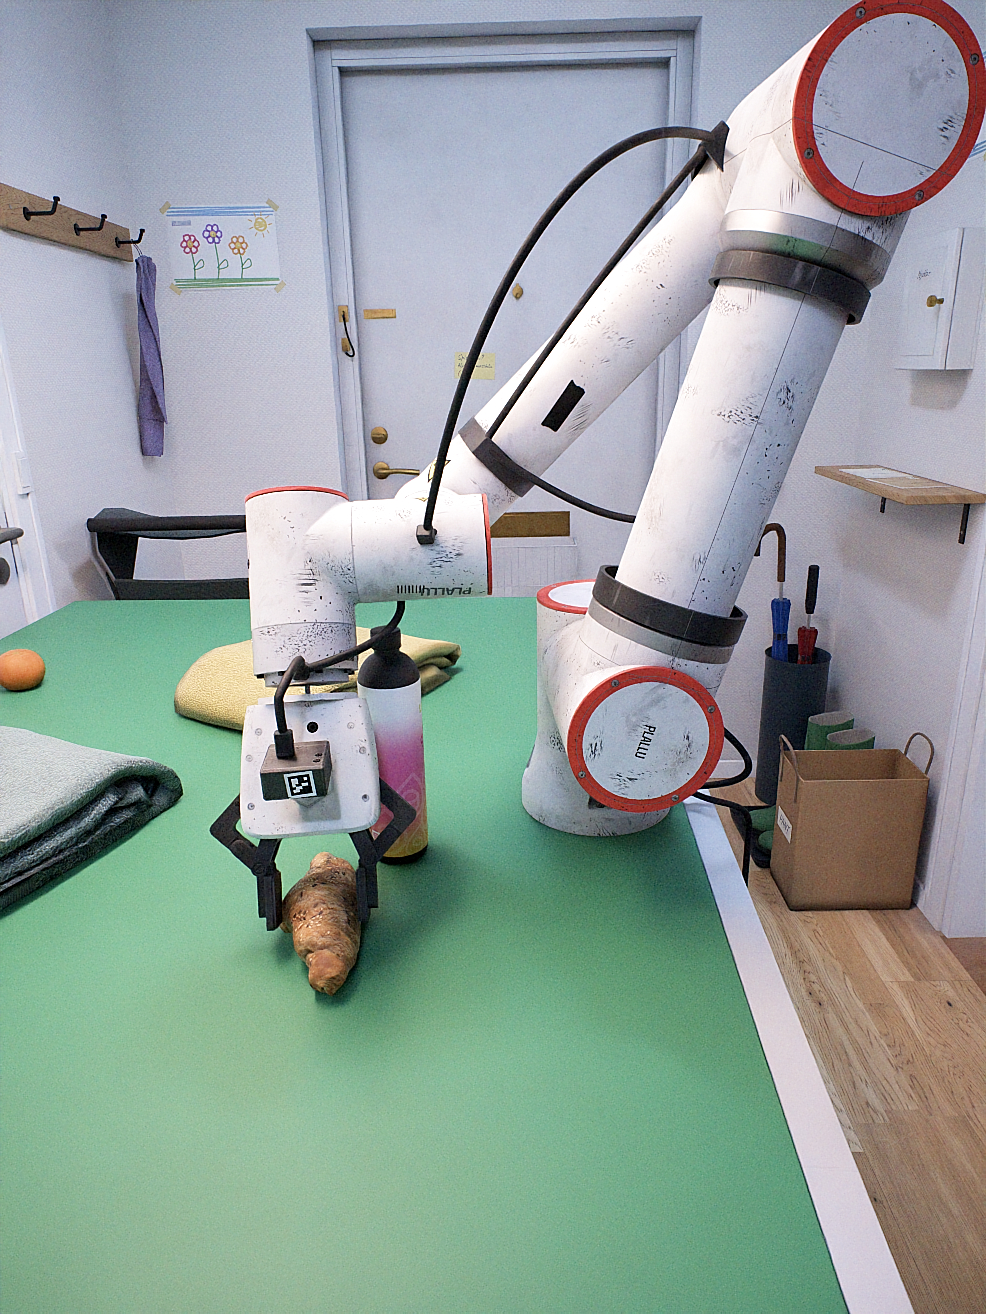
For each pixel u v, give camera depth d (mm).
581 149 2373
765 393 571
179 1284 415
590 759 632
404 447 2634
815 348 567
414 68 2308
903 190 523
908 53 500
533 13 2160
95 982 622
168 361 2432
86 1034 574
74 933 677
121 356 2218
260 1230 440
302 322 2396
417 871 749
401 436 2623
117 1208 454
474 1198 455
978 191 1829
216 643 1387
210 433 2494
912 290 1966
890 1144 1498
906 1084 1621
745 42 2175
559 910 691
